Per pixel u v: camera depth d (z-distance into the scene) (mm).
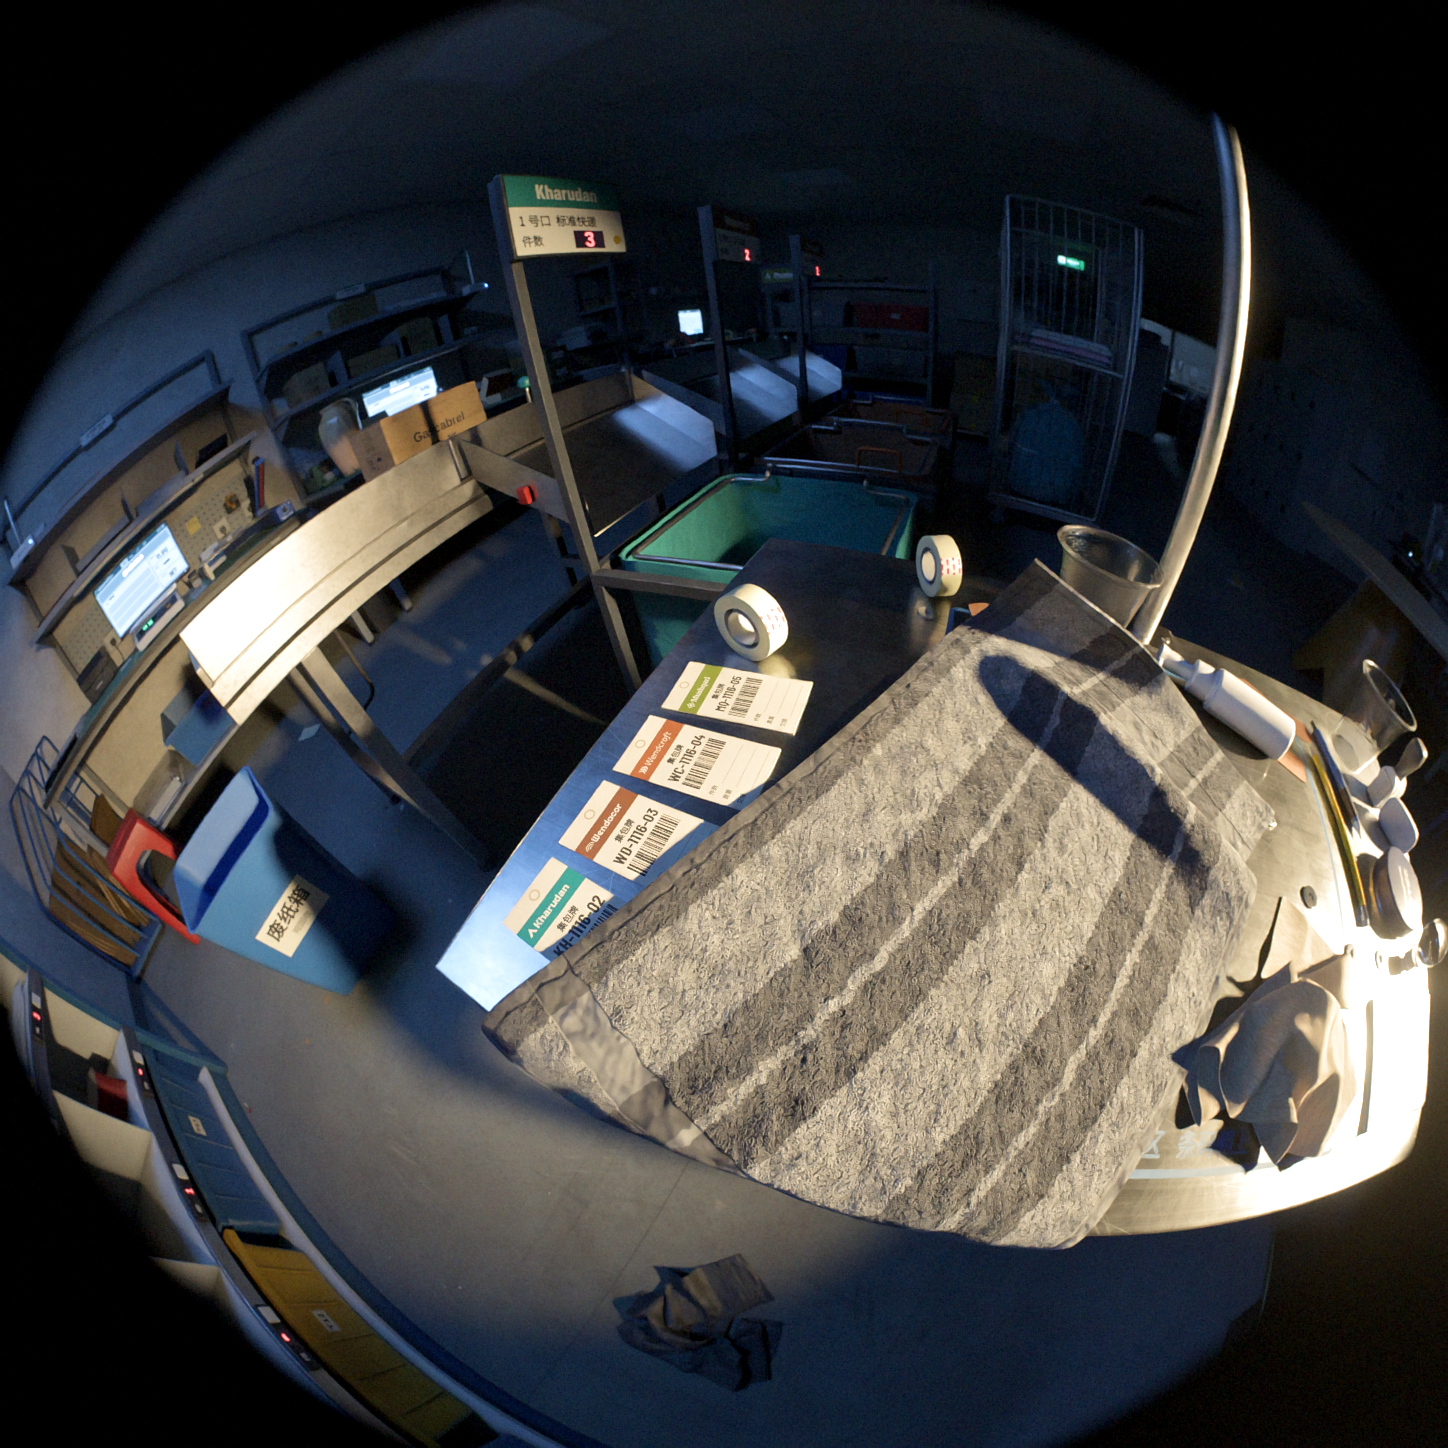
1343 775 205
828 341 5423
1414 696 776
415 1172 577
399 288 1574
